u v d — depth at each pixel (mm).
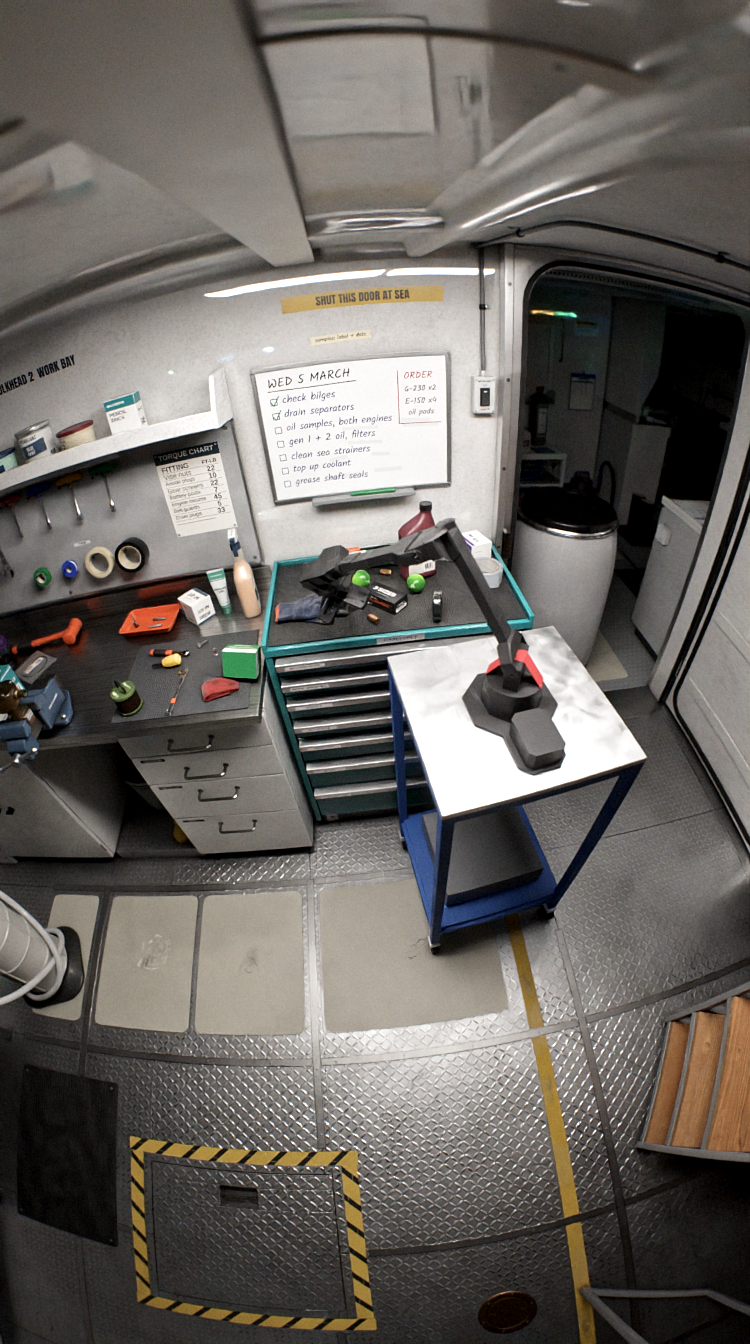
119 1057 1283
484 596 877
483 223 497
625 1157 947
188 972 1536
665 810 1859
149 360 1067
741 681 1667
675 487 4449
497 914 1453
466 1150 1060
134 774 1978
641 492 3470
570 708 1032
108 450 1059
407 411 1261
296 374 1156
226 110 126
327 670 1344
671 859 1695
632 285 1470
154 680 1339
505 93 154
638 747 937
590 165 215
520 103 167
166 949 1599
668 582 2260
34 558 1413
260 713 1239
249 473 1356
